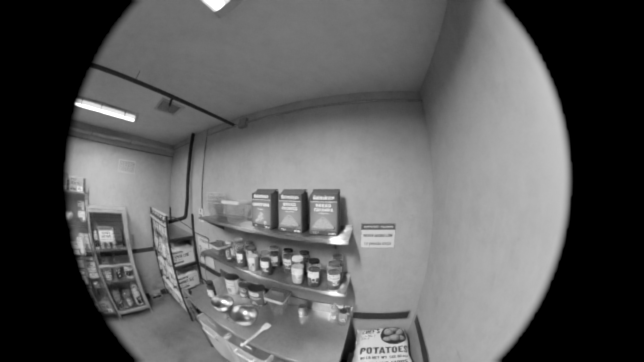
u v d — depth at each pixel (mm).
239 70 825
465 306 314
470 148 469
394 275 966
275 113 1342
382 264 1005
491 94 252
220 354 799
